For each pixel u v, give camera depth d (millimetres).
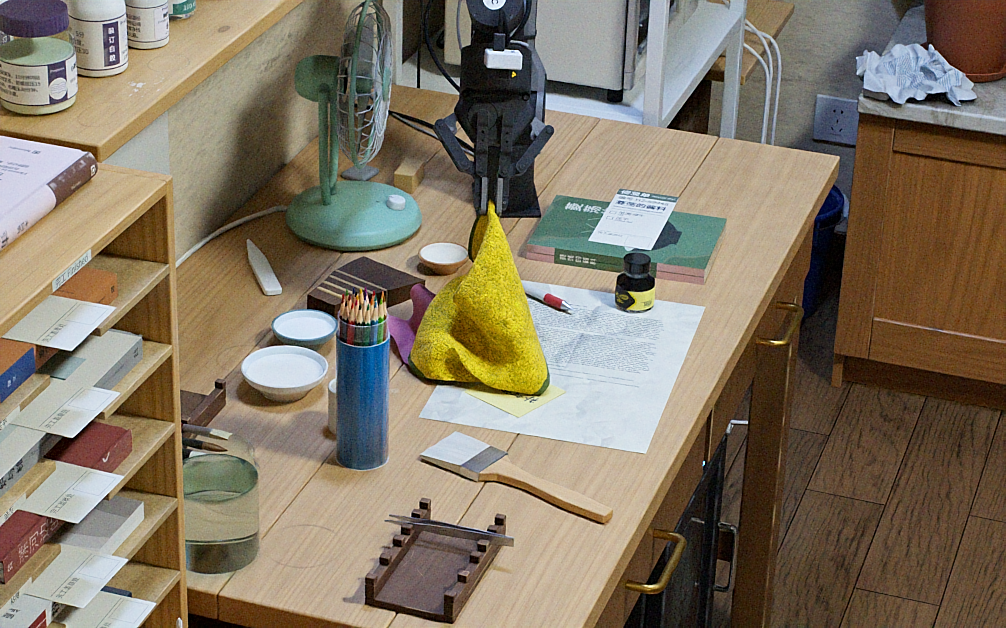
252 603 2134
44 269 1756
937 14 3830
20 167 1858
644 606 2958
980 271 3881
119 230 1836
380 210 2803
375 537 2233
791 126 4392
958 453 3893
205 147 2754
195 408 2420
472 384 2498
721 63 3702
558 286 2708
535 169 2998
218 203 2819
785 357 3135
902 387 4068
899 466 3850
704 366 2552
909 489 3787
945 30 3832
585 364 2545
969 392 4031
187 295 2659
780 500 3267
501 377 2469
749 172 3012
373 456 2334
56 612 1877
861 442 3914
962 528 3690
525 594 2157
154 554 2074
